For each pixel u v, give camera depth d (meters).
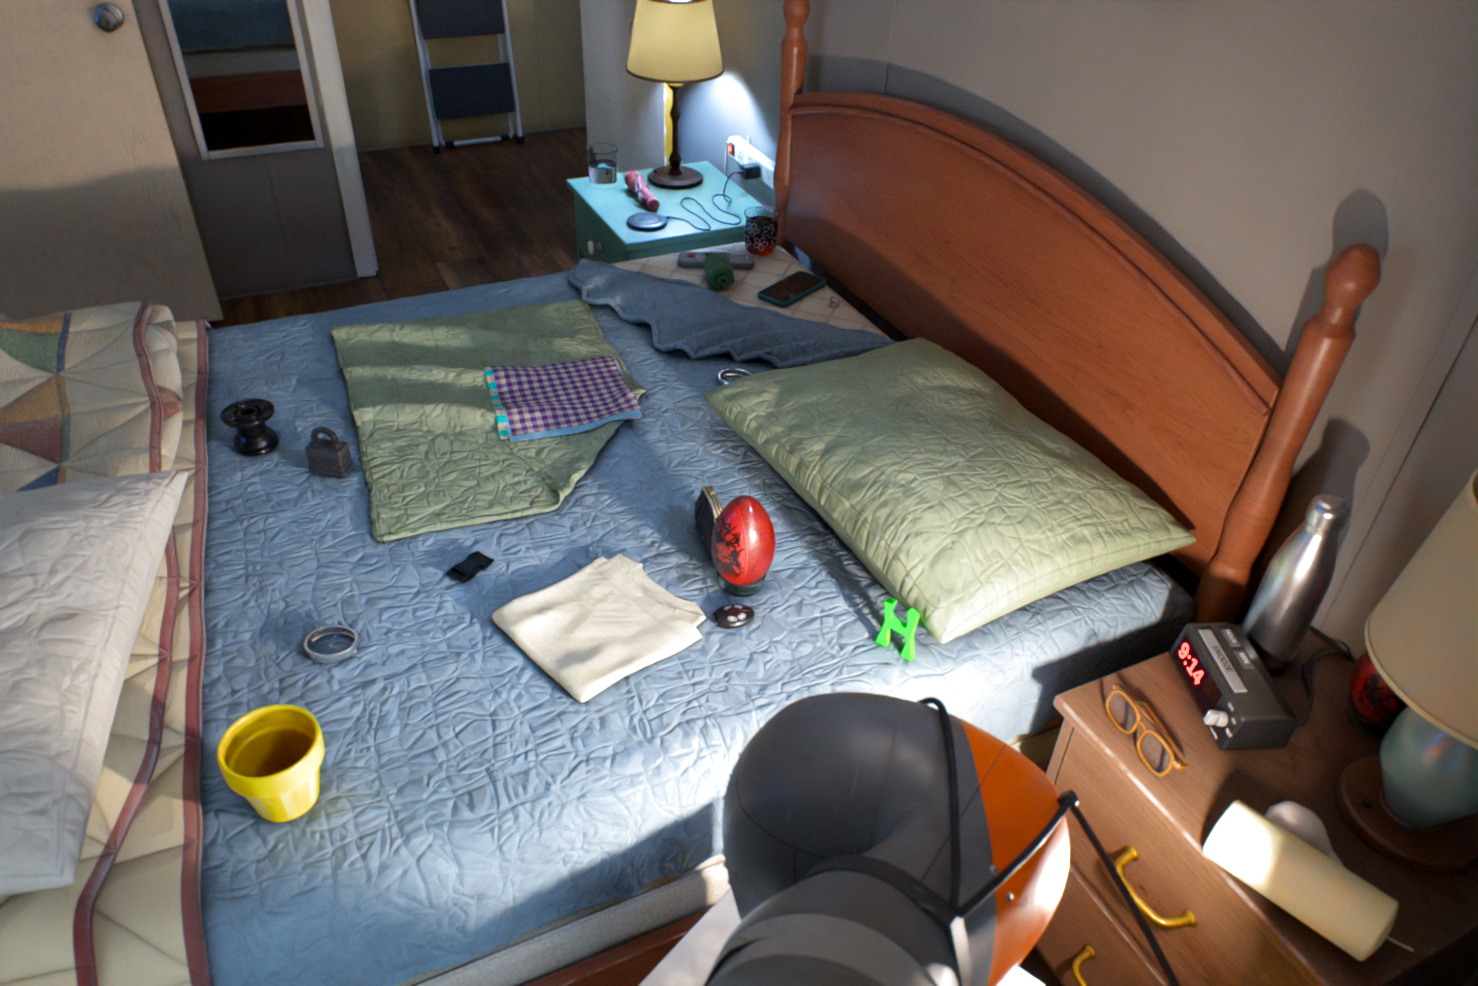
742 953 0.546
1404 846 1.151
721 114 2.795
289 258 3.431
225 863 1.112
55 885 0.937
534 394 1.856
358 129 4.496
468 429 1.767
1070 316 1.673
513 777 1.213
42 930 0.959
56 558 1.200
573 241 3.880
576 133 4.835
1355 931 1.029
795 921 0.552
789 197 2.428
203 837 1.137
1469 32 1.111
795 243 2.455
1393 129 1.206
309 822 1.154
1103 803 1.317
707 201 2.661
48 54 2.745
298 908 1.084
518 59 4.625
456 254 3.754
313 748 1.115
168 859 1.091
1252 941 1.136
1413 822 1.165
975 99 1.853
